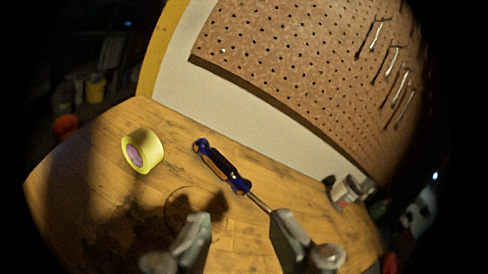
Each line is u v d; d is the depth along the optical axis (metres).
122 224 0.080
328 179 0.363
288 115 0.272
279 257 0.053
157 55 0.220
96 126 0.131
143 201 0.110
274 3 0.150
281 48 0.190
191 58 0.226
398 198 0.329
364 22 0.128
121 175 0.114
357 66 0.181
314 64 0.196
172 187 0.142
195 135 0.240
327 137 0.290
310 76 0.208
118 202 0.092
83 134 0.109
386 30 0.114
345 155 0.314
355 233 0.216
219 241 0.117
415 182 0.402
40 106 0.398
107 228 0.067
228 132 0.301
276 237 0.061
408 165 0.304
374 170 0.315
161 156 0.137
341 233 0.200
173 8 0.171
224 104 0.270
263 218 0.167
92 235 0.052
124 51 1.146
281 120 0.279
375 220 0.317
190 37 0.206
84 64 0.919
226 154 0.243
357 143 0.267
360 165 0.332
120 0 0.784
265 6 0.155
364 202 0.435
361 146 0.271
